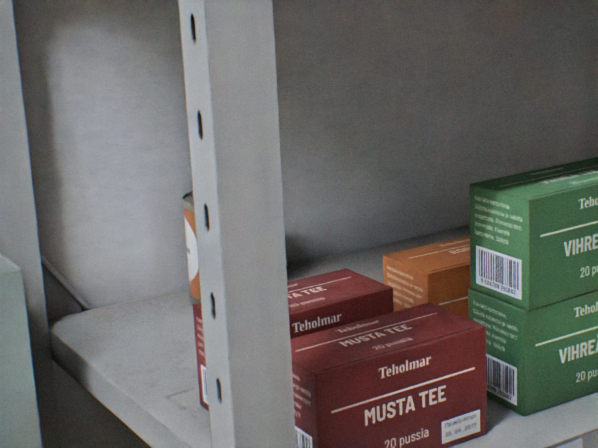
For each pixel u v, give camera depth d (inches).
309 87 48.43
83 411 45.68
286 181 48.73
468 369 31.85
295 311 33.60
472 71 53.04
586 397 34.92
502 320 33.82
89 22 42.69
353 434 30.07
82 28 42.59
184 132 45.69
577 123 57.34
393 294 38.55
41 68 42.04
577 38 56.21
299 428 30.24
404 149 51.79
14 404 36.58
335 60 48.87
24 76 41.76
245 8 24.10
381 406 30.40
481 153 54.31
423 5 50.80
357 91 49.79
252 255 25.38
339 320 34.48
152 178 45.32
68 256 44.05
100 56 43.18
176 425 34.07
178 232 46.41
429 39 51.34
